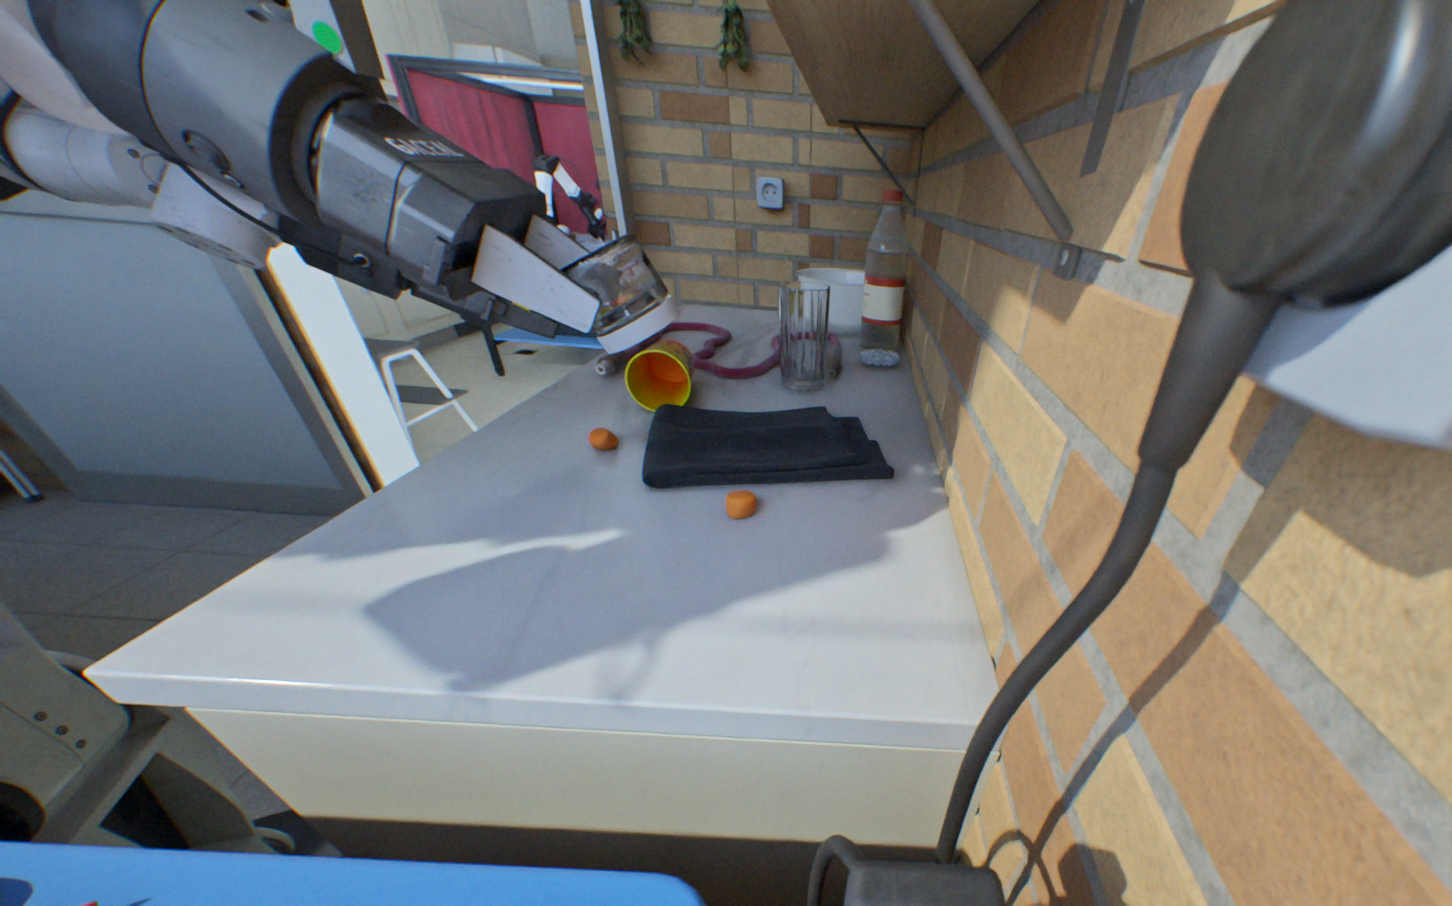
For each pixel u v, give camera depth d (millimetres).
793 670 329
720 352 936
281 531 1755
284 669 303
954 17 385
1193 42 177
